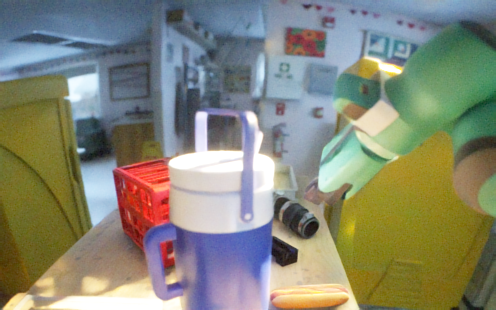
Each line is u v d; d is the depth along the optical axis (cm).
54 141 125.0
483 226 131.1
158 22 251.7
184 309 45.0
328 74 288.4
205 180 31.8
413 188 126.0
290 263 69.4
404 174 122.6
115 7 233.8
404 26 256.8
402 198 129.4
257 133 36.1
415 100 27.8
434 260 147.3
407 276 151.1
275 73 281.5
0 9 146.0
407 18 250.4
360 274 153.4
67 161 137.6
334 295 56.0
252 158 31.3
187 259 38.2
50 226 140.7
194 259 37.7
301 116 325.2
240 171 32.1
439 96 25.8
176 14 255.9
